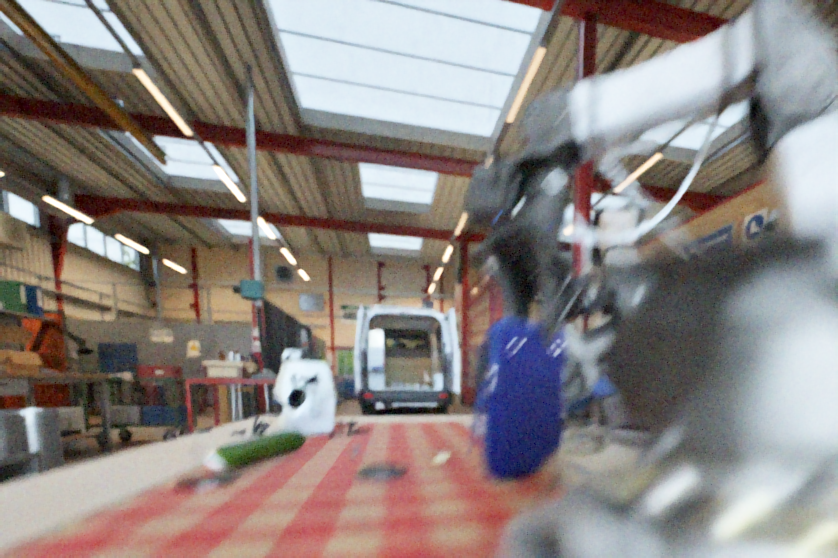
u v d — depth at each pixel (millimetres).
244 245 17419
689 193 11799
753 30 420
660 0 5964
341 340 19132
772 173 454
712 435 154
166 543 294
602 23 5898
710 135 498
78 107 8364
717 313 151
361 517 354
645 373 175
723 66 436
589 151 519
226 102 8457
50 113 8270
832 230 120
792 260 136
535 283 523
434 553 282
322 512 367
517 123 9036
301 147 9374
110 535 307
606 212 783
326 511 370
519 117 8753
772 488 167
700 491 178
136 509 369
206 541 299
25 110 8174
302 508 377
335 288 18725
